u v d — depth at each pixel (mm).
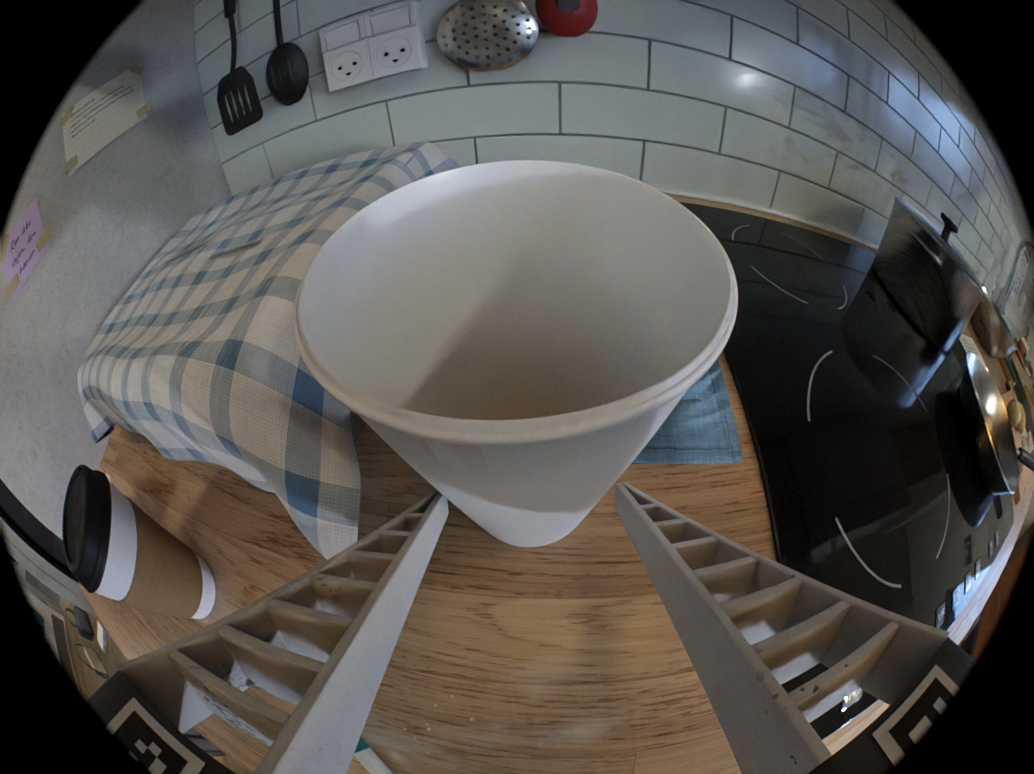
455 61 268
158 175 221
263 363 102
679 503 167
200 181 308
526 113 333
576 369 147
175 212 278
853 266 305
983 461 96
